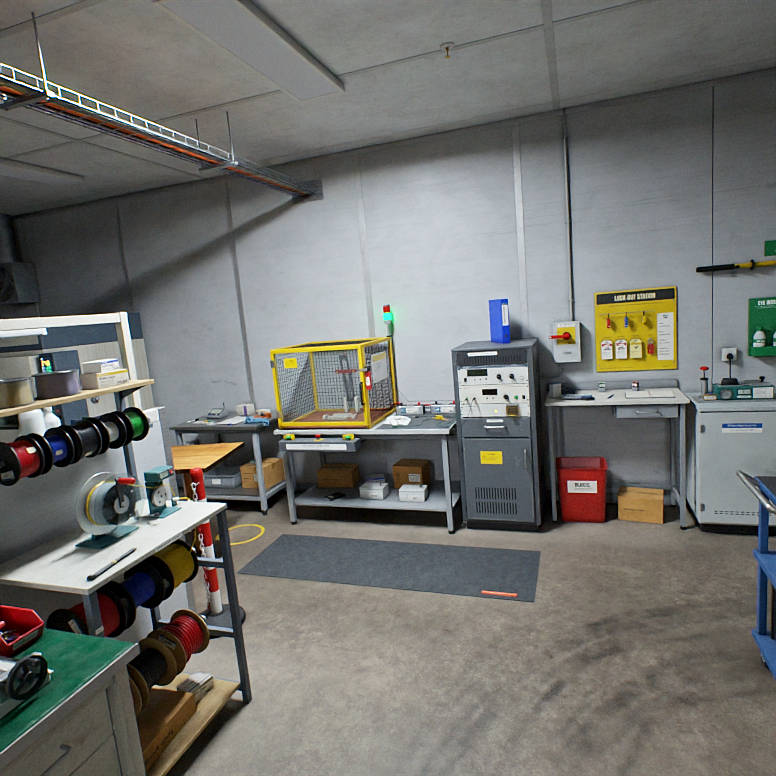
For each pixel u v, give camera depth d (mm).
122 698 1432
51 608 2069
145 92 2998
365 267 4568
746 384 3498
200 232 5036
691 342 3871
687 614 2747
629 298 3940
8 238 5640
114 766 1417
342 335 4747
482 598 3057
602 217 3919
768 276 3653
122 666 1397
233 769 2045
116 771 1423
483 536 3848
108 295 5517
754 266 3617
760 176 3572
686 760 1914
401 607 3038
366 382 3939
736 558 3247
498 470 3801
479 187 4160
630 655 2481
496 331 3980
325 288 4723
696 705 2157
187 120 3466
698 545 3446
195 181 4958
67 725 1293
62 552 1914
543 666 2459
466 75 3149
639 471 4137
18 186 4636
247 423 4622
